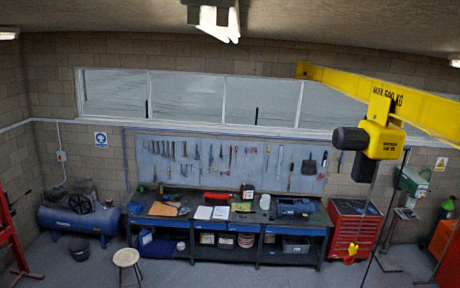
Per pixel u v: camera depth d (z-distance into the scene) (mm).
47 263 3559
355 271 3890
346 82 2038
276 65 3520
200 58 3507
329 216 4051
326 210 4272
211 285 3540
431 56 3415
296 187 4112
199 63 3529
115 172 4110
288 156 3938
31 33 3401
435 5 638
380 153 1414
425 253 4264
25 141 3731
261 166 4002
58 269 3490
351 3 789
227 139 3884
